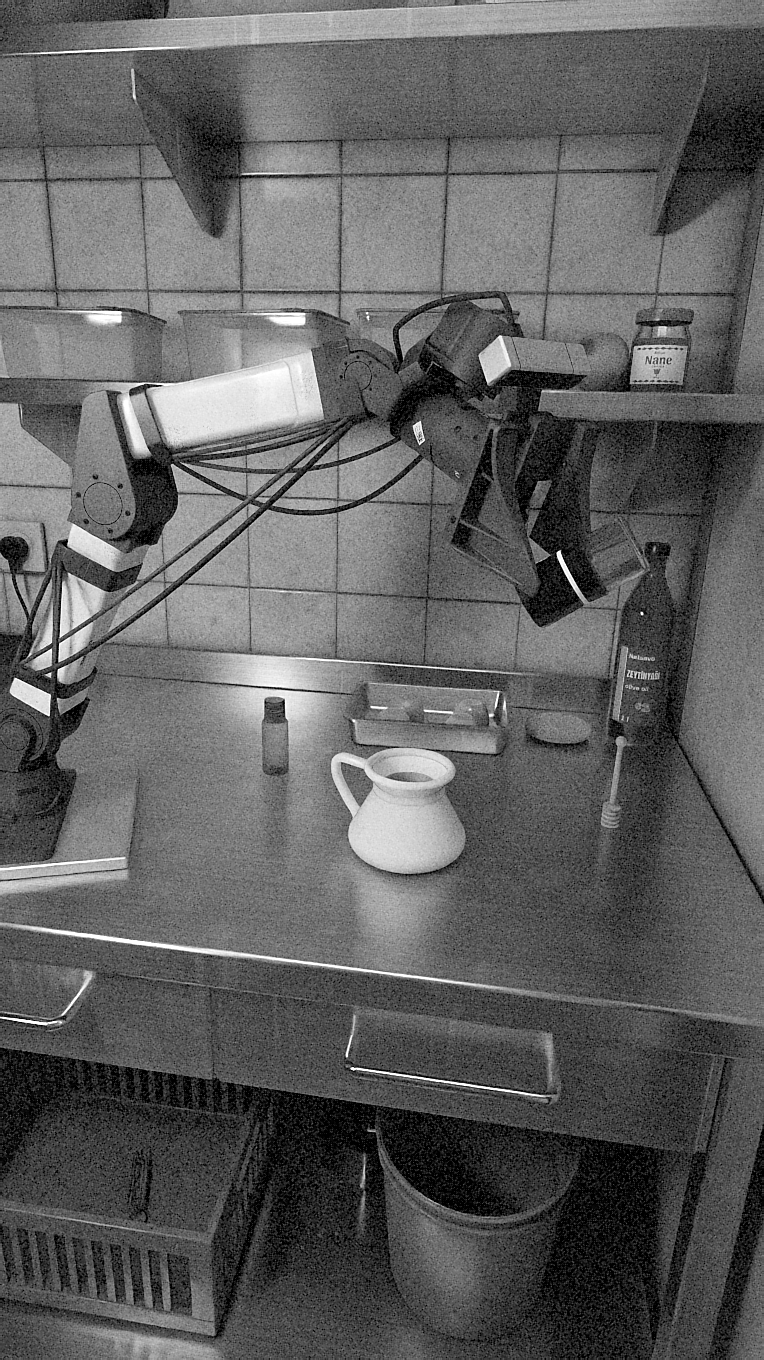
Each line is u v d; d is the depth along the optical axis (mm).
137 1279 1011
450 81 882
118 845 804
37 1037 773
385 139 1073
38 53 848
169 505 750
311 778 1000
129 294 1189
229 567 1297
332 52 821
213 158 1114
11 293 1216
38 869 765
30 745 787
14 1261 1028
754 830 824
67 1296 968
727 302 1069
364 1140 1222
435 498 1210
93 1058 770
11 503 1323
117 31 830
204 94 937
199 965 676
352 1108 1251
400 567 1251
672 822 914
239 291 1164
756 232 979
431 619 1270
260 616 1314
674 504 1158
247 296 1163
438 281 1117
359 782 992
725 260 1054
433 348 627
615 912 740
